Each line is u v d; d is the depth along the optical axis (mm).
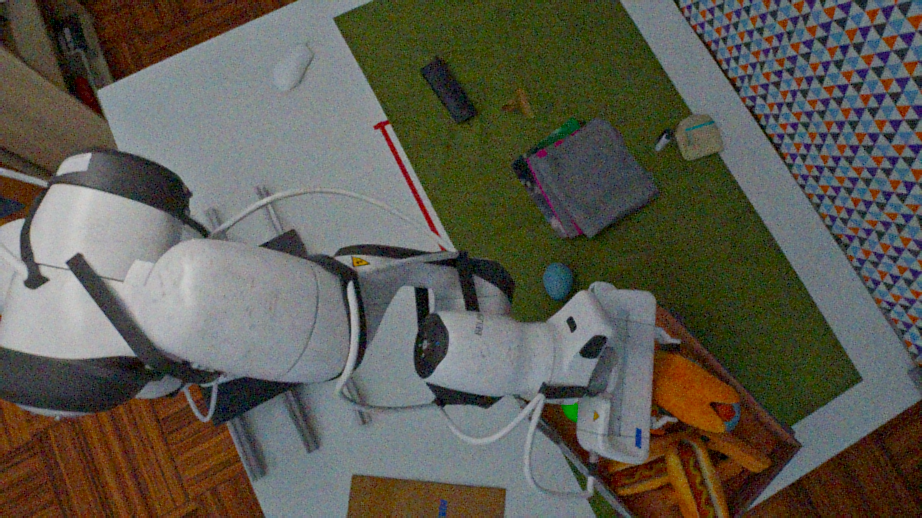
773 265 1123
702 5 1183
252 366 419
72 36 2042
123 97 1189
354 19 1237
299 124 1179
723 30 1171
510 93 1201
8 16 1710
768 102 1149
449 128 1178
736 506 765
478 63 1216
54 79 1661
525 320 1091
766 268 1121
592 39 1234
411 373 1066
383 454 1032
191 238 714
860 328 1097
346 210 1137
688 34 1242
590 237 1102
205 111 1183
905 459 1863
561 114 1192
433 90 1195
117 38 2186
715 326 1093
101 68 2080
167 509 1796
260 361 418
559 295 1050
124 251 401
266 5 2227
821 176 1095
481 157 1167
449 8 1247
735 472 786
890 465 1858
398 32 1231
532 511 1013
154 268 397
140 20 2206
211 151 1163
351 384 1040
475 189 1151
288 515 1005
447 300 645
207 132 1172
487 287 642
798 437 1048
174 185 439
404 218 607
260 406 1048
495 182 1155
